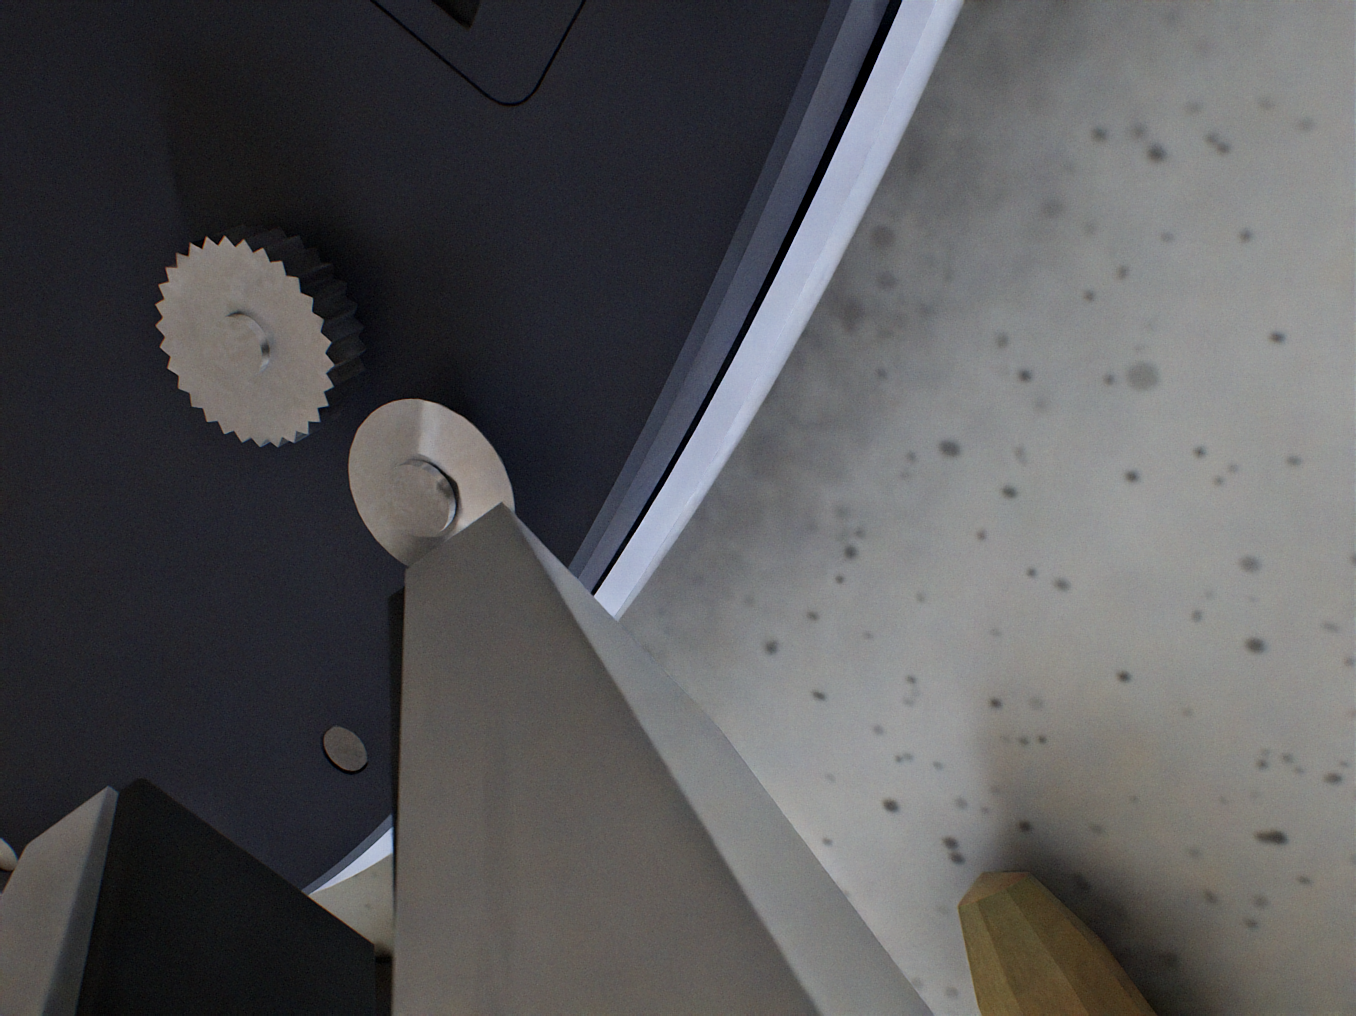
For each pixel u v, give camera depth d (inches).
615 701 2.18
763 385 4.94
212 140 4.59
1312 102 5.27
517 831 2.11
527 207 4.25
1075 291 5.87
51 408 5.38
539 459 4.61
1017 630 6.47
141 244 4.88
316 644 5.35
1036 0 5.58
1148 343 5.81
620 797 2.01
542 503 4.68
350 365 4.55
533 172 4.20
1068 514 6.19
